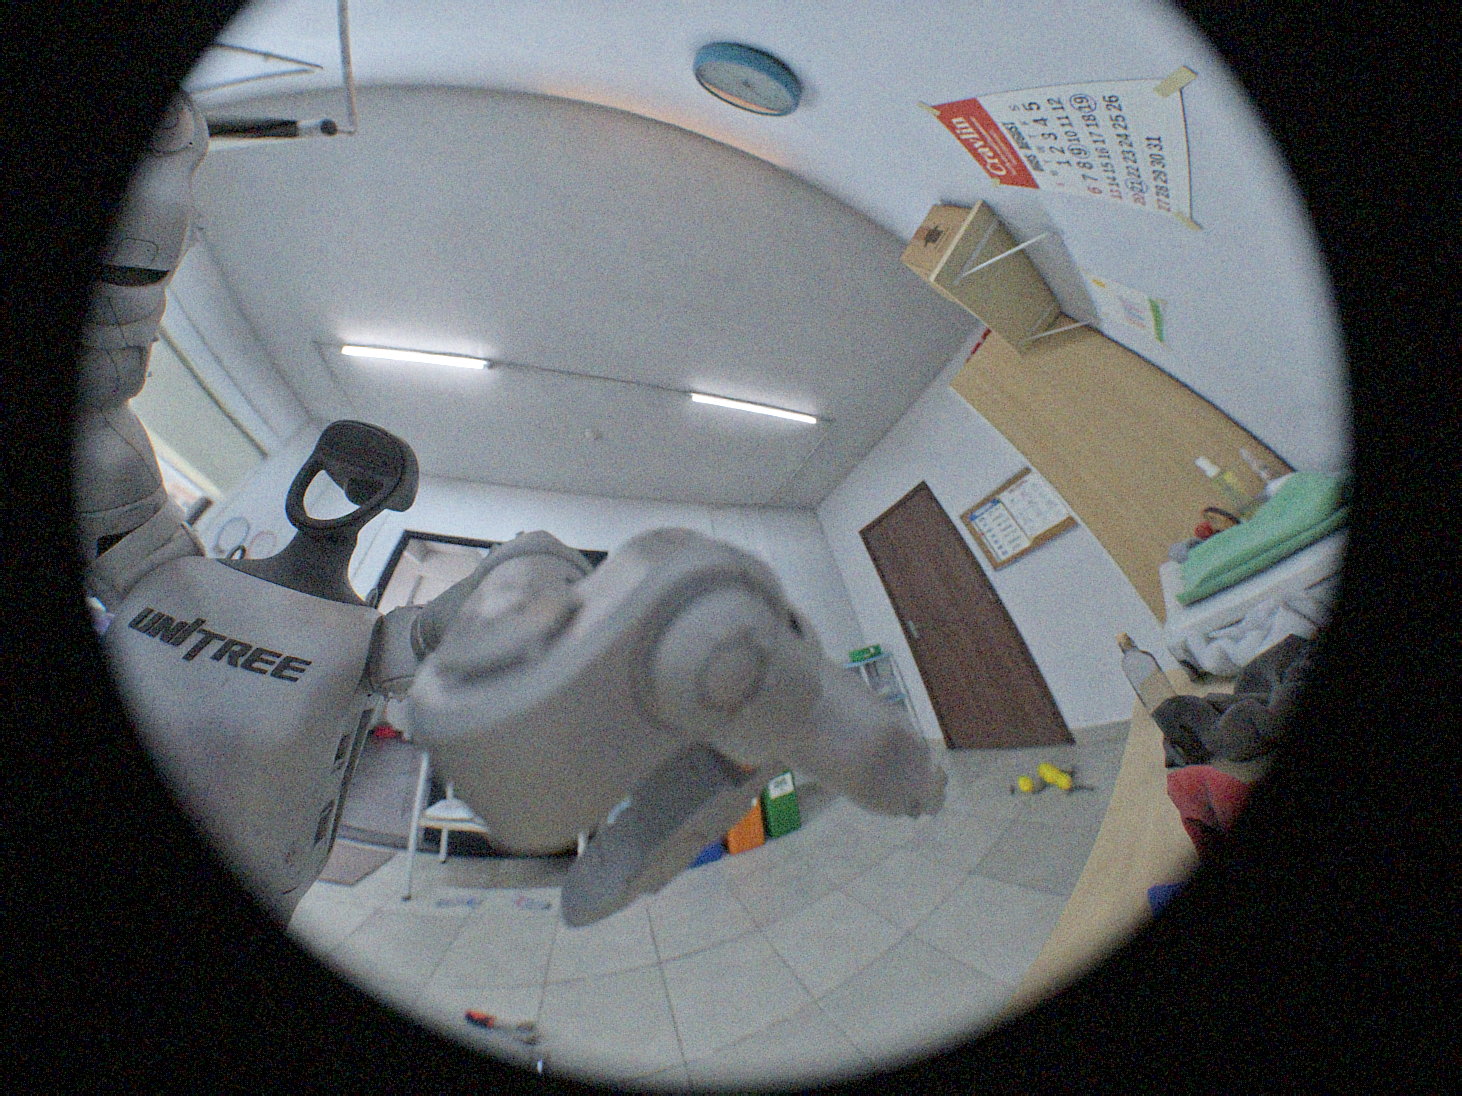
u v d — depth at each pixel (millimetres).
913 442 2312
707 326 1629
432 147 720
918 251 686
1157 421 436
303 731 71
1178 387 378
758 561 72
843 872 626
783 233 1278
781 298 1546
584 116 803
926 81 238
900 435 2459
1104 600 847
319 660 101
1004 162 303
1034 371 826
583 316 1471
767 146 825
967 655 1498
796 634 90
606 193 1050
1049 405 771
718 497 3063
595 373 1756
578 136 856
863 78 297
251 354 896
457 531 1993
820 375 2003
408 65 381
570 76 542
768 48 303
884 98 324
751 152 960
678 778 68
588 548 2337
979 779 890
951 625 1679
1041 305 682
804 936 375
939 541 1938
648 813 59
